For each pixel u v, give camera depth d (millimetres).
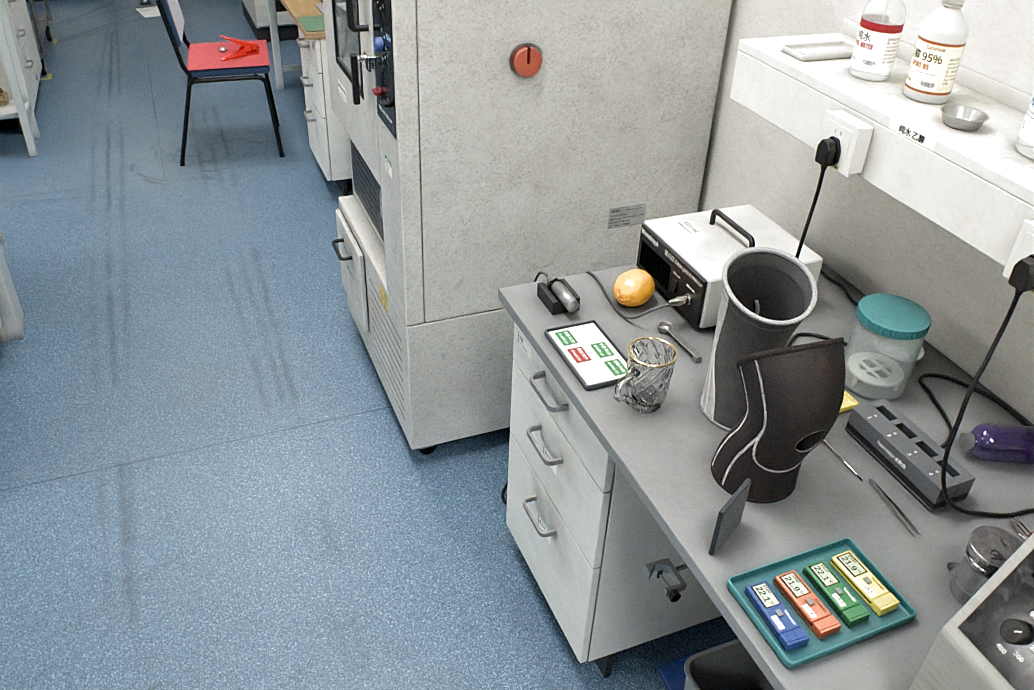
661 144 2207
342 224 2731
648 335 1698
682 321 1743
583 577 1771
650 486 1355
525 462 1983
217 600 2103
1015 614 887
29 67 4393
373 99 2083
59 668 1924
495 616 2101
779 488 1320
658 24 2014
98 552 2206
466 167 2032
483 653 2014
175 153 4277
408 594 2145
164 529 2281
